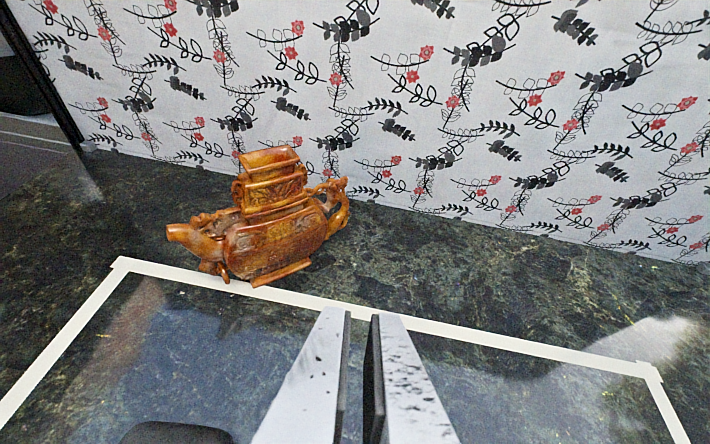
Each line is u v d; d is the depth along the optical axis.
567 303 0.553
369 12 0.423
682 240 0.619
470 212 0.650
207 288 0.483
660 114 0.460
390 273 0.548
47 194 0.570
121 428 0.351
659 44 0.400
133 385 0.381
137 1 0.456
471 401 0.419
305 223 0.446
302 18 0.440
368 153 0.584
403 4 0.410
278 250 0.446
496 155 0.547
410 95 0.494
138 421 0.357
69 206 0.558
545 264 0.612
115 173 0.631
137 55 0.514
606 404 0.440
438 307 0.513
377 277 0.539
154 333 0.427
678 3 0.370
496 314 0.519
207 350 0.420
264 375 0.408
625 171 0.532
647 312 0.563
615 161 0.522
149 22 0.474
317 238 0.487
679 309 0.578
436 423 0.058
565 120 0.486
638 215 0.593
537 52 0.427
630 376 0.474
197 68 0.515
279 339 0.443
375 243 0.592
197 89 0.542
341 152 0.591
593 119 0.479
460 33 0.424
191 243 0.376
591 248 0.662
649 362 0.494
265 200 0.383
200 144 0.628
